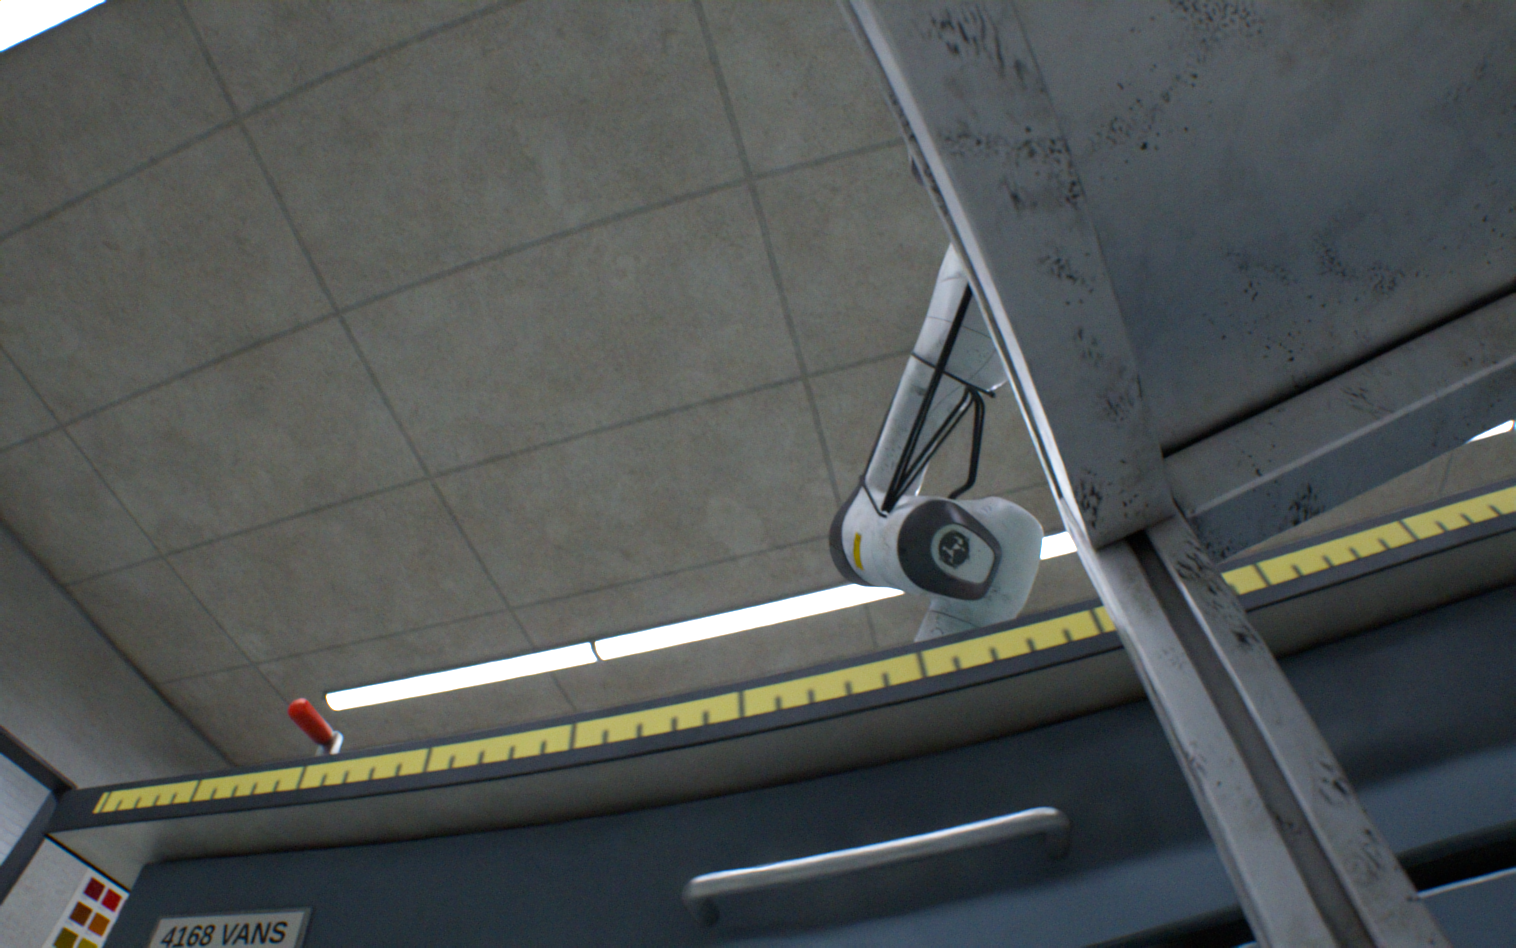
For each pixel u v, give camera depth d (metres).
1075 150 0.255
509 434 2.467
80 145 1.832
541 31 1.799
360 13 1.730
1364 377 0.299
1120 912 0.346
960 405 0.781
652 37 1.826
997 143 0.218
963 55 0.203
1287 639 0.425
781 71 1.890
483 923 0.429
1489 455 2.697
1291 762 0.214
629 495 2.623
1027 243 0.236
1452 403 0.275
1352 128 0.248
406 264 2.128
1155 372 0.307
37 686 2.556
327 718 3.246
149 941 0.458
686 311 2.262
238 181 1.943
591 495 2.616
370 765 0.485
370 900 0.456
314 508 2.595
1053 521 2.769
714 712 0.455
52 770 2.523
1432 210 0.266
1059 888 0.365
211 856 0.523
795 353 2.354
